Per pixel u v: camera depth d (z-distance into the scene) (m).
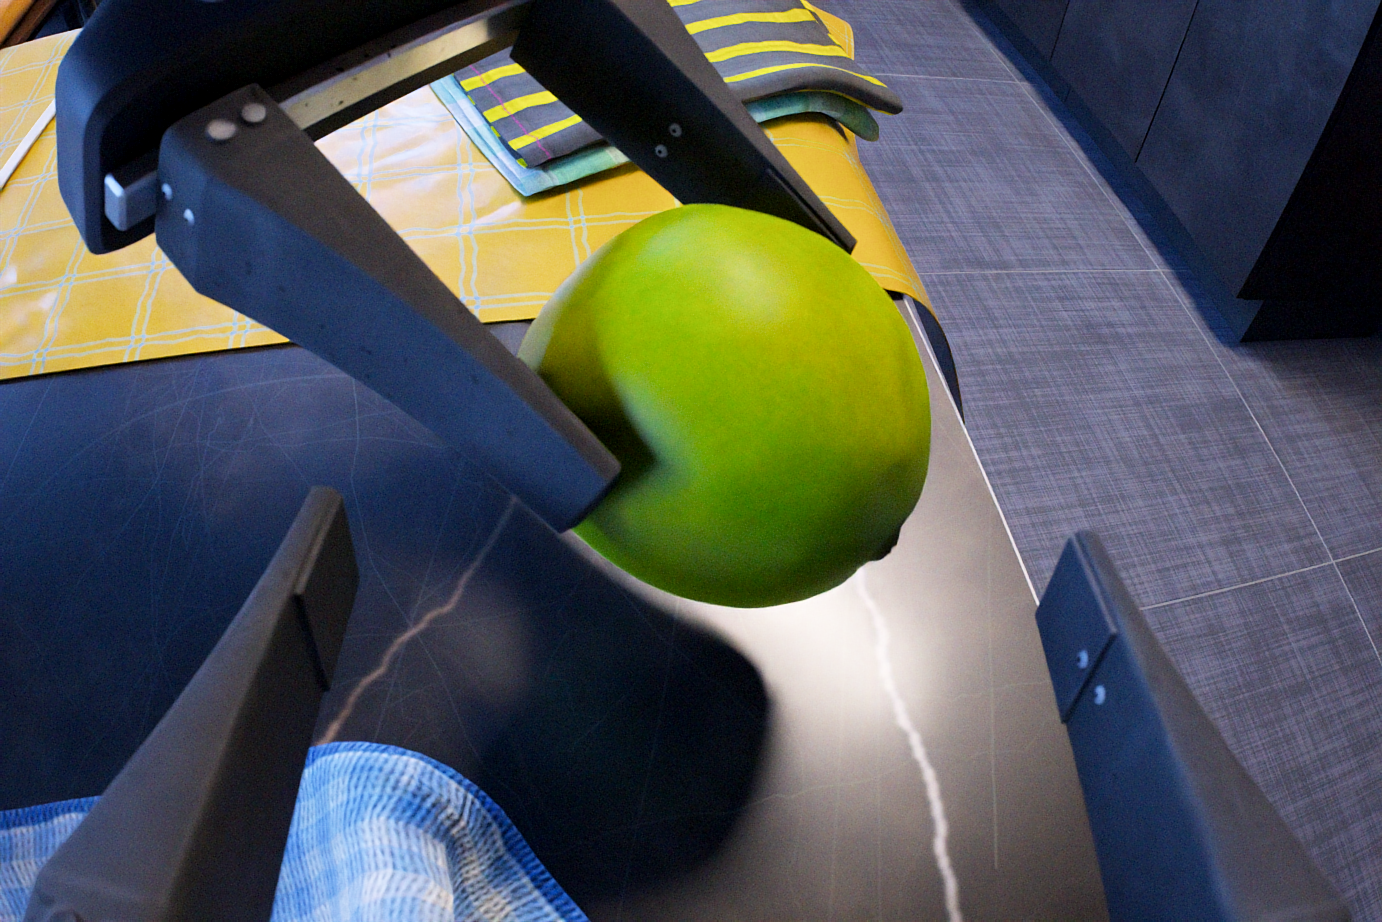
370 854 0.154
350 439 0.243
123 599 0.205
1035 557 1.147
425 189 0.308
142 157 0.128
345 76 0.153
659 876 0.182
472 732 0.198
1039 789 0.199
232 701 0.100
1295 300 1.393
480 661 0.208
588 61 0.187
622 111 0.191
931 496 0.249
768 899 0.181
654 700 0.207
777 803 0.194
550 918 0.170
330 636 0.130
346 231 0.129
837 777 0.199
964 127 1.754
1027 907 0.182
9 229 0.285
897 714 0.209
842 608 0.226
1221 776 0.101
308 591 0.120
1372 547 1.204
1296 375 1.422
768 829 0.190
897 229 1.522
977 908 0.181
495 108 0.329
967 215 1.569
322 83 0.149
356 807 0.163
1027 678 0.217
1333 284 1.376
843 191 0.321
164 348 0.255
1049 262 1.516
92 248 0.138
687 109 0.182
